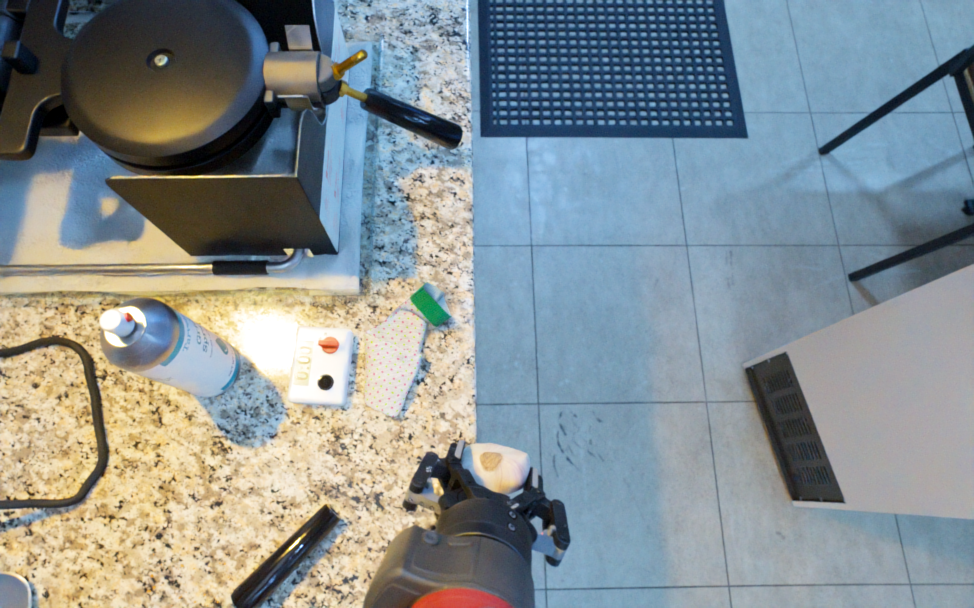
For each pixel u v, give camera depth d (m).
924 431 1.005
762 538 1.460
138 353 0.482
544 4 1.921
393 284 0.681
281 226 0.607
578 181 1.742
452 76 0.765
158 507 0.608
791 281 1.659
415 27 0.787
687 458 1.514
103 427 0.626
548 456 1.513
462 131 0.678
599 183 1.741
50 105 0.559
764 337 1.610
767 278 1.660
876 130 1.807
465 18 0.792
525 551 0.402
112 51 0.559
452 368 0.653
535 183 1.739
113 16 0.571
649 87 1.842
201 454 0.624
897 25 1.924
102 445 0.617
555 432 1.530
